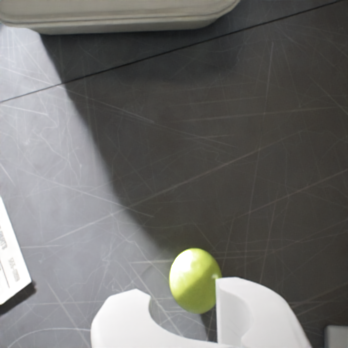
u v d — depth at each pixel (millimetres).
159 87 375
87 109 377
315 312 309
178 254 332
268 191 338
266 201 336
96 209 350
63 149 368
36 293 336
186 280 290
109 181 355
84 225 347
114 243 340
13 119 382
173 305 322
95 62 389
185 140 358
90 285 333
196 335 314
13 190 363
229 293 195
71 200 354
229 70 372
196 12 337
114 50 391
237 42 379
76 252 342
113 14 345
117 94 378
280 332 155
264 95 362
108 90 380
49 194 358
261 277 320
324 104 353
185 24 368
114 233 342
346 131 345
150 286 327
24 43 404
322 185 334
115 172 357
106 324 171
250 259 325
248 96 363
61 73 390
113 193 352
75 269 338
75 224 348
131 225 343
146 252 335
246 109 360
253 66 370
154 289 326
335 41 368
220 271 302
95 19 351
